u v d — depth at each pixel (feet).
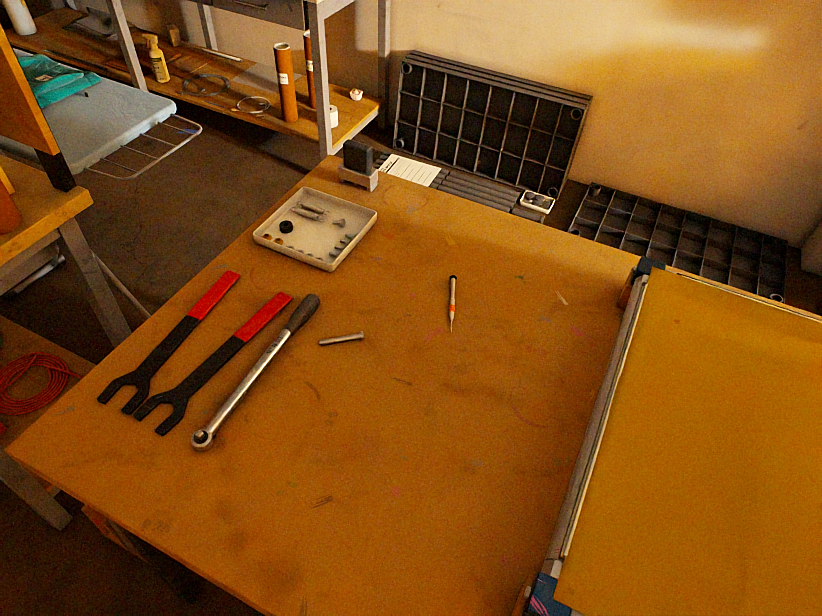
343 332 3.491
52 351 5.954
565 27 8.048
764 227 8.628
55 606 4.928
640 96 8.199
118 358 3.292
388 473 2.879
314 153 9.807
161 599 4.999
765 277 7.928
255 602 2.455
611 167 9.111
